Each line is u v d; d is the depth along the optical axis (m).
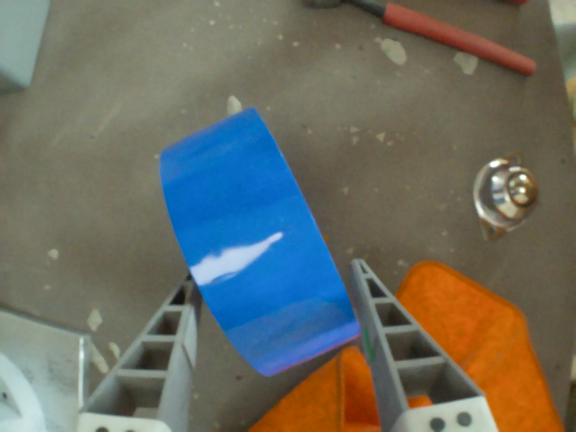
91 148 0.273
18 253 0.266
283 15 0.279
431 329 0.243
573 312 0.240
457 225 0.254
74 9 0.292
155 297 0.257
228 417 0.244
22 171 0.274
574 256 0.246
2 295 0.263
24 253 0.266
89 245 0.264
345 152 0.263
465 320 0.243
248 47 0.277
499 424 0.231
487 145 0.259
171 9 0.285
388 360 0.105
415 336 0.118
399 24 0.264
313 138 0.266
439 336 0.242
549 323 0.241
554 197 0.252
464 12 0.274
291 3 0.280
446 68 0.268
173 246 0.261
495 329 0.230
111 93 0.278
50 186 0.271
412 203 0.257
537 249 0.248
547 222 0.250
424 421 0.085
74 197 0.269
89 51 0.285
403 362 0.104
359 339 0.247
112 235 0.264
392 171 0.260
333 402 0.220
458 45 0.260
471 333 0.240
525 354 0.237
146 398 0.108
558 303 0.242
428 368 0.104
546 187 0.253
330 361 0.231
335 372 0.225
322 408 0.222
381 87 0.268
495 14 0.273
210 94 0.273
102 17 0.289
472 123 0.262
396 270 0.252
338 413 0.217
